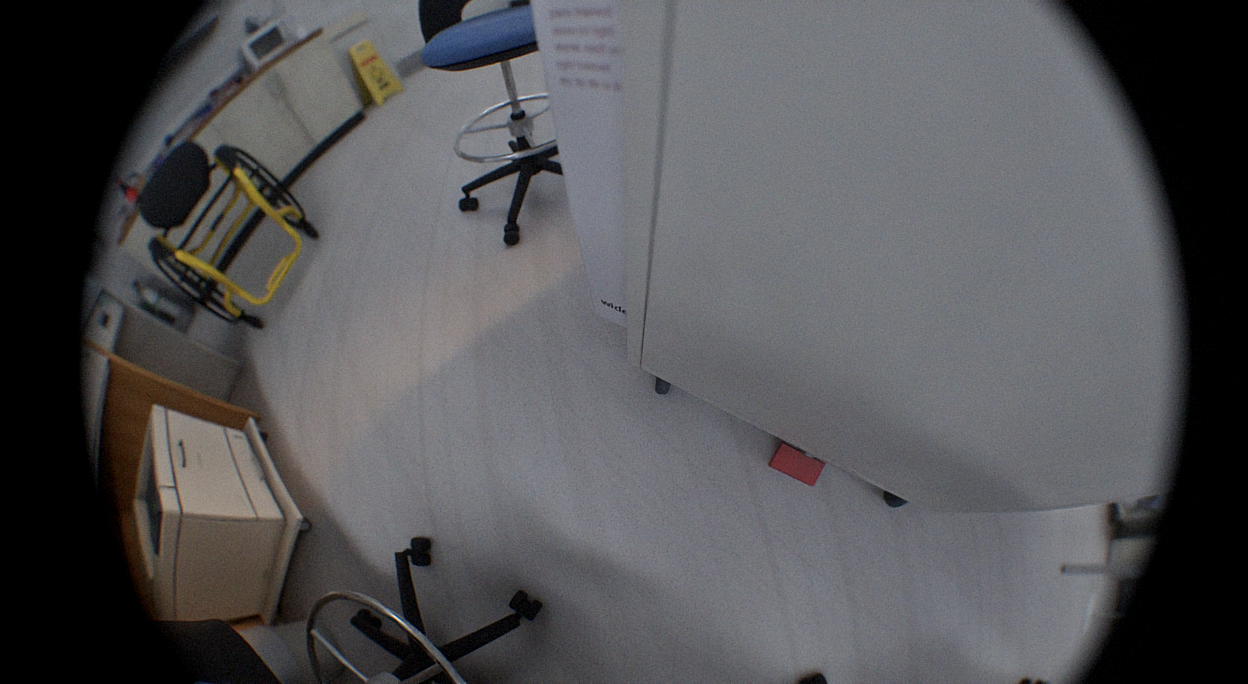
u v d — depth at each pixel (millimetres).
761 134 133
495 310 777
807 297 220
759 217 183
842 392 301
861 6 52
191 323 776
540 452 645
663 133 162
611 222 346
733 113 130
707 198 192
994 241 90
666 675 450
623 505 606
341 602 441
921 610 450
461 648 372
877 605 481
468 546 554
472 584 520
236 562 251
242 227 938
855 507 590
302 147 1106
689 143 161
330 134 1265
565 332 754
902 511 575
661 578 546
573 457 643
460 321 764
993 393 156
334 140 1347
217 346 715
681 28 98
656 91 137
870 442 359
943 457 276
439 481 607
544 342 743
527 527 581
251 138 700
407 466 614
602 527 587
